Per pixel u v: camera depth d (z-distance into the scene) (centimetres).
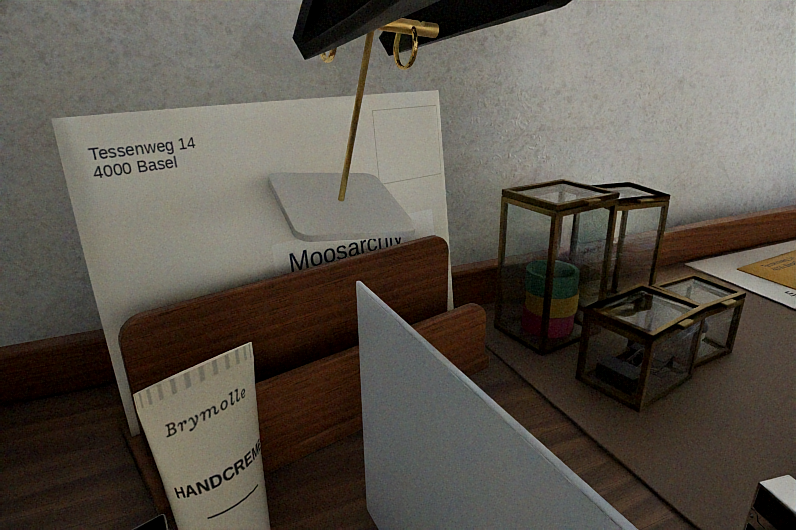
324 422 28.0
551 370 34.7
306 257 31.7
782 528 16.4
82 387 33.3
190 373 16.3
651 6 52.6
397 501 20.4
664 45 54.8
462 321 32.5
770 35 60.6
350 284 31.0
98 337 32.9
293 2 39.6
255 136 28.7
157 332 24.9
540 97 50.9
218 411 17.0
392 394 18.8
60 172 37.2
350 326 31.9
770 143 66.9
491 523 13.9
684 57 56.5
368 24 17.6
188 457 16.4
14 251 37.7
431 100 35.5
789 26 61.4
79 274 39.9
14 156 35.8
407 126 34.6
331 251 32.7
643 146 58.3
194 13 37.3
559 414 30.8
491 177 51.7
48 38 34.3
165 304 27.2
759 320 40.6
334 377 27.5
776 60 62.4
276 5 39.2
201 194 27.4
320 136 31.0
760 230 56.2
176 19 37.0
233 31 38.7
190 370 16.2
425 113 35.3
